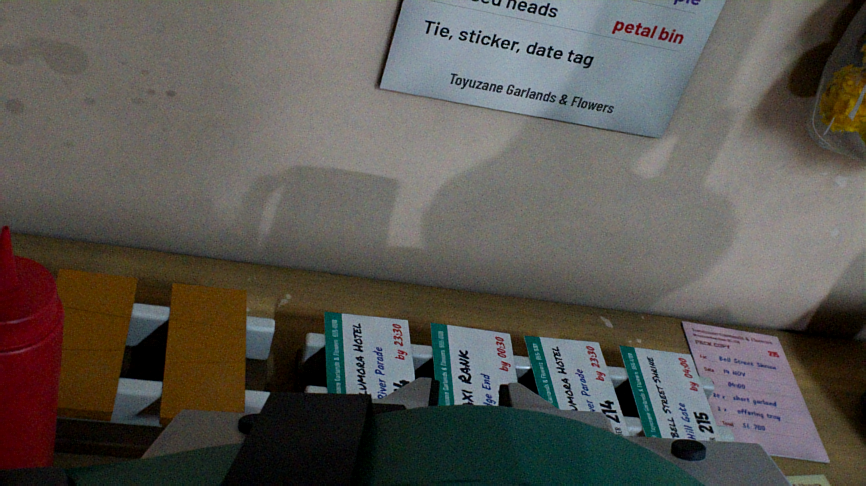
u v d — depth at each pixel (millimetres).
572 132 751
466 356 707
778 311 895
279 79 694
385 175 753
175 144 714
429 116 727
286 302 759
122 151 712
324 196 757
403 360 687
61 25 650
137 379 615
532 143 753
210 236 766
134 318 654
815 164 799
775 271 864
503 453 102
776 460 776
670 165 782
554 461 102
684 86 733
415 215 779
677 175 788
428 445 104
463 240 800
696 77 736
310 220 769
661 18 697
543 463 101
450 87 708
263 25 668
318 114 714
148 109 695
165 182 732
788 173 801
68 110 687
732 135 772
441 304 805
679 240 829
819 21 721
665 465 114
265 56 682
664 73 724
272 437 102
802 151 790
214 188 740
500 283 832
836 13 719
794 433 802
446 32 682
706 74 736
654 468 111
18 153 702
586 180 780
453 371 692
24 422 494
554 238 811
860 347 918
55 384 503
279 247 781
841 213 834
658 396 730
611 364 807
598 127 745
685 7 694
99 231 750
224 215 756
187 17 658
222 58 679
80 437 607
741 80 743
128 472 114
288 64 688
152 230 756
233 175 736
